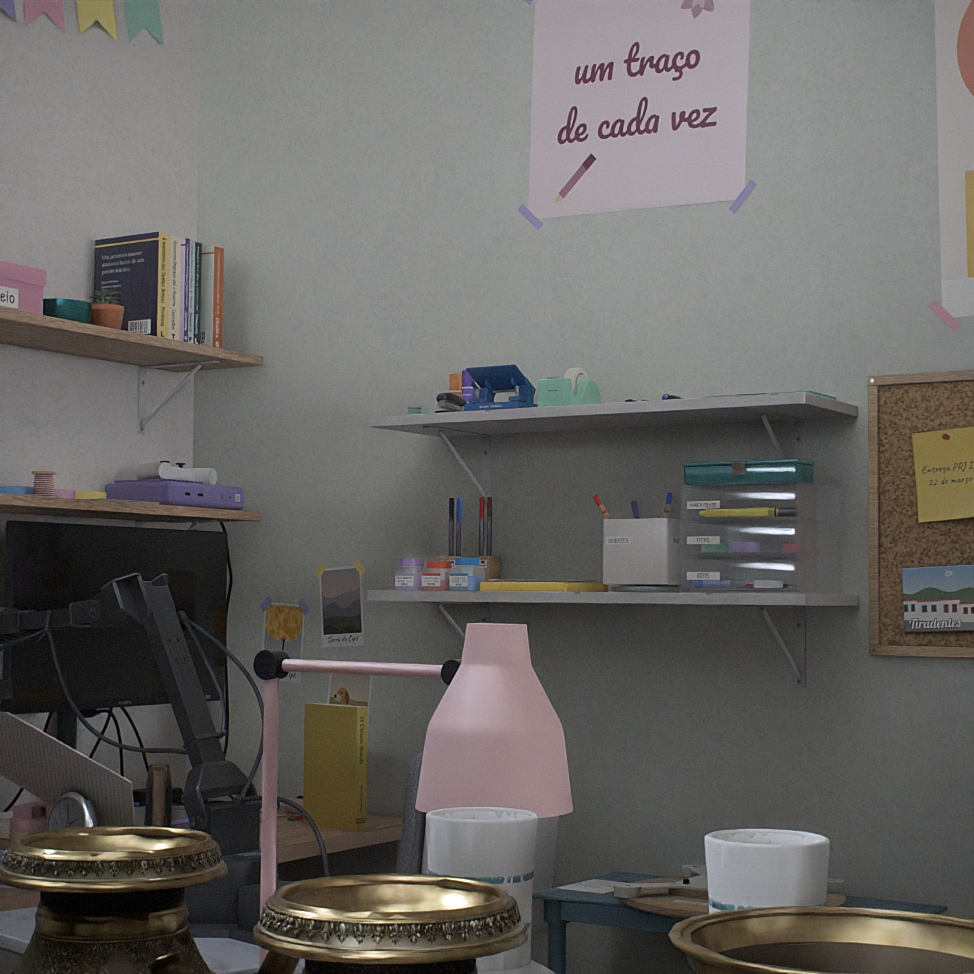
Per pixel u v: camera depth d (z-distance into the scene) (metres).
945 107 2.772
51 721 3.226
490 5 3.241
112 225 3.389
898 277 2.797
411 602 3.259
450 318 3.249
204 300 3.359
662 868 2.958
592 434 3.076
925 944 0.843
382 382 3.323
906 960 0.843
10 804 3.091
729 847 1.023
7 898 2.347
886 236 2.812
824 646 2.828
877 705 2.776
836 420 2.839
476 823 1.119
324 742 3.086
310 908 0.853
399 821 3.159
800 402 2.639
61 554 3.019
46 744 2.644
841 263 2.850
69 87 3.304
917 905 2.663
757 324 2.922
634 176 3.059
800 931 0.858
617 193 3.075
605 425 2.996
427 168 3.296
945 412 2.736
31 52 3.227
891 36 2.827
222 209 3.559
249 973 1.876
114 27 3.391
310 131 3.449
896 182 2.808
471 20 3.261
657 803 2.969
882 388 2.792
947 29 2.778
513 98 3.203
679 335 2.997
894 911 0.860
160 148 3.508
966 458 2.714
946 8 2.781
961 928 0.834
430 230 3.284
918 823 2.731
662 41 3.046
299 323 3.437
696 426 2.970
